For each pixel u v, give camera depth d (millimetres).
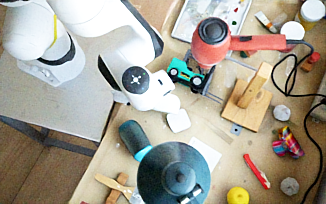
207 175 745
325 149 1234
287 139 1208
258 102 1258
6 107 1311
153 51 1019
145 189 729
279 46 943
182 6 1375
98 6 778
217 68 1310
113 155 1228
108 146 1236
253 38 955
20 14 975
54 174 1963
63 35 1144
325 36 1342
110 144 1238
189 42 1325
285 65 1313
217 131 1249
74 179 1956
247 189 1199
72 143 2006
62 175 1961
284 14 1366
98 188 1200
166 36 1343
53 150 1996
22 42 966
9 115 1303
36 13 988
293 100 1279
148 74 956
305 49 1329
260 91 1268
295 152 1196
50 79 1331
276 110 1233
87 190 1198
